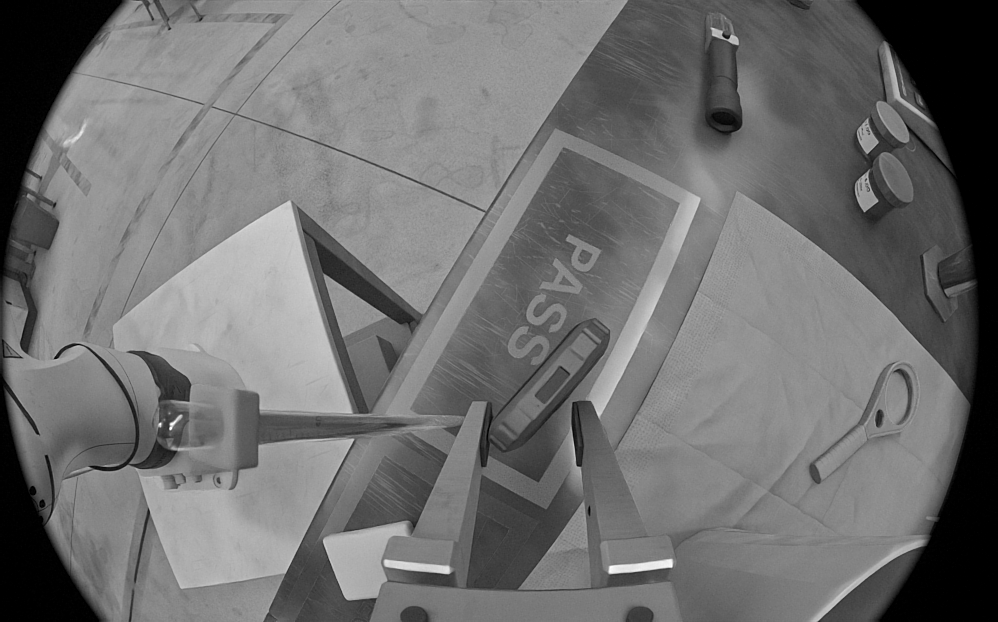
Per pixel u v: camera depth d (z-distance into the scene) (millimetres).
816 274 282
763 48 330
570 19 1429
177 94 1655
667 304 293
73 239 1589
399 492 288
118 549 1213
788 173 301
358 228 1330
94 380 237
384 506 287
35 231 1458
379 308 873
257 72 1572
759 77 323
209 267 496
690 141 315
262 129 1480
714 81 301
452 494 132
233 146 1486
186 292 495
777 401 268
